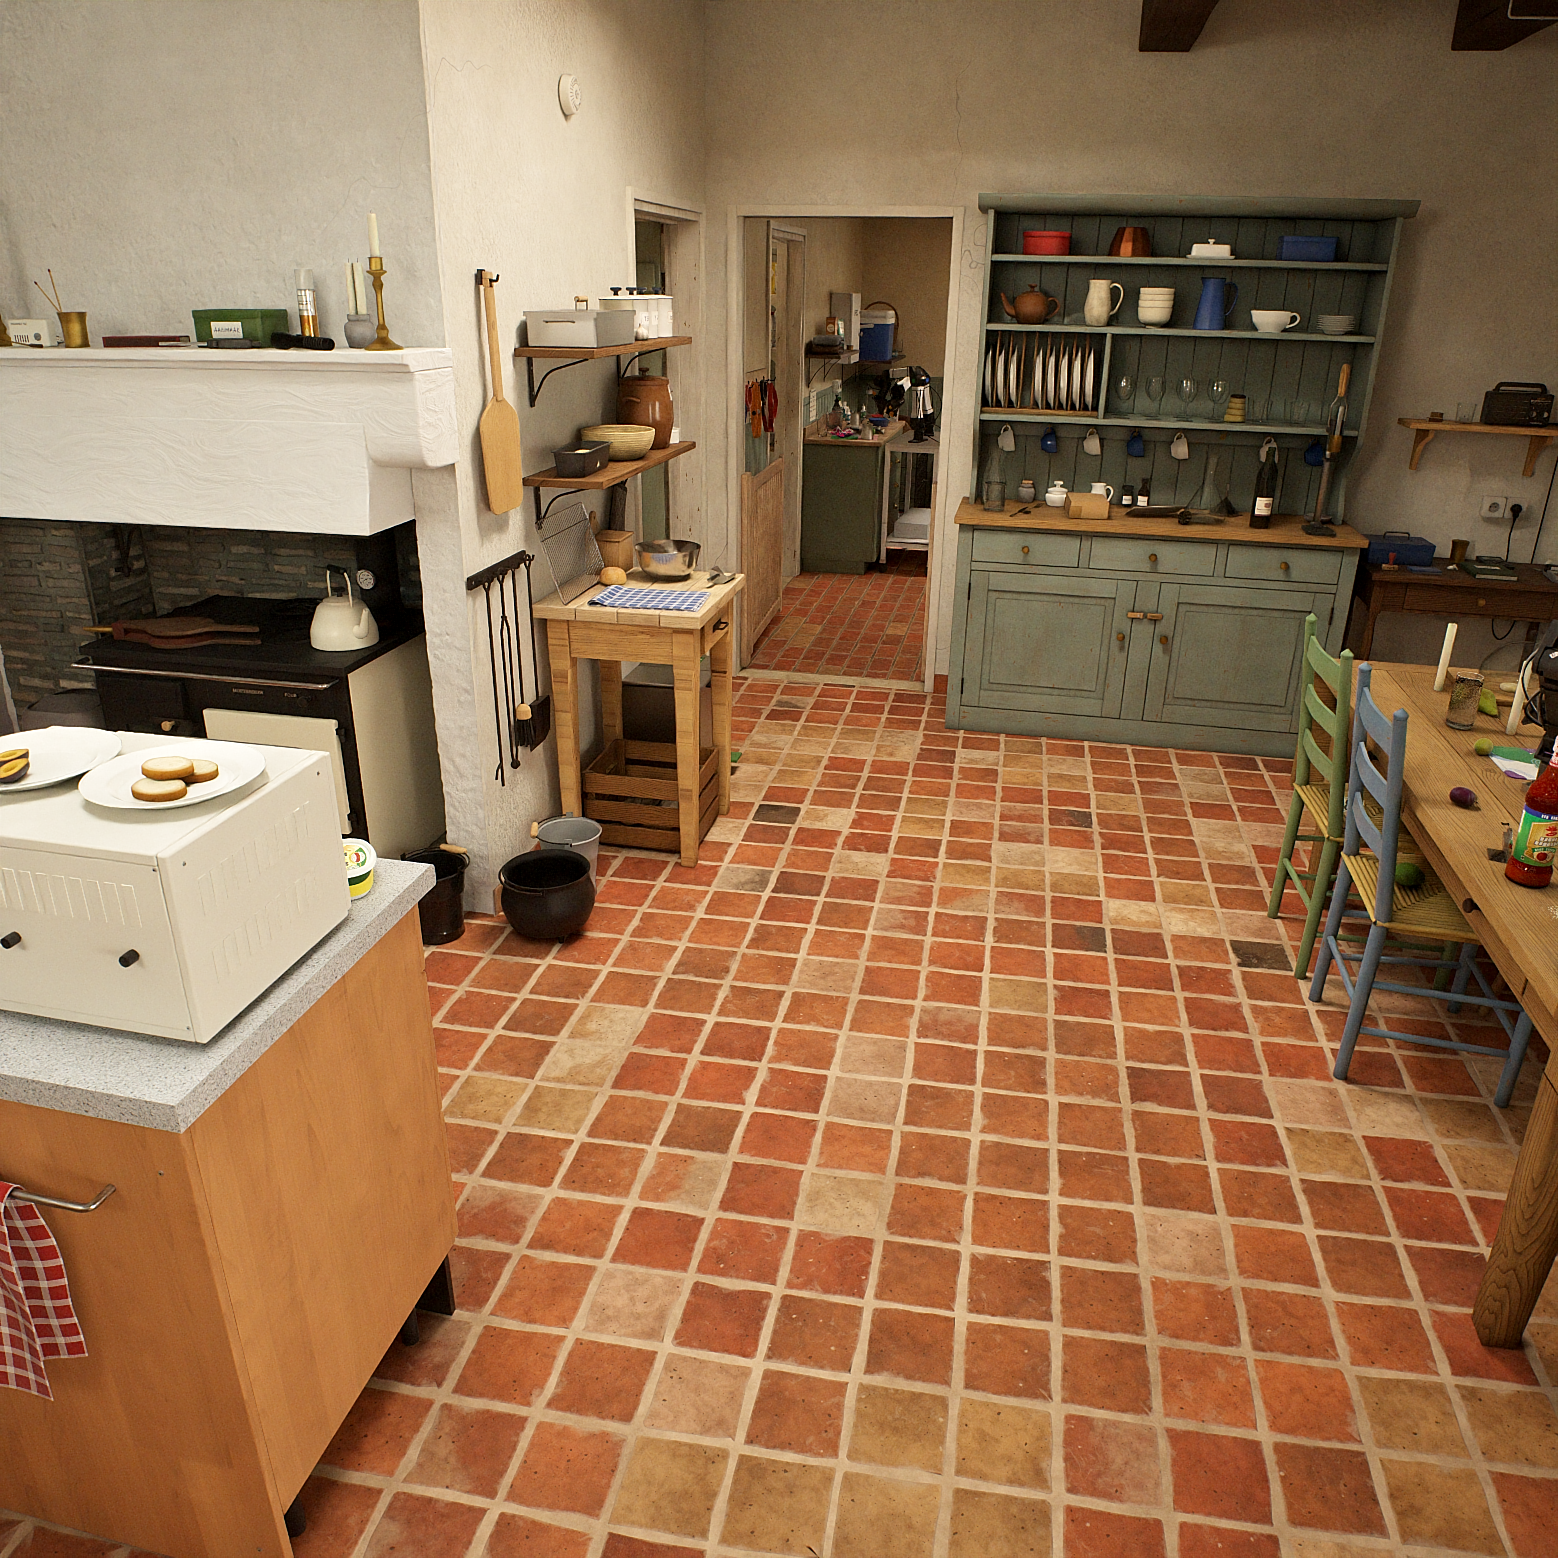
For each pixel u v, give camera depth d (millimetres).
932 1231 2393
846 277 8604
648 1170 2550
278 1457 1630
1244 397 4625
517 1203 2448
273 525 2975
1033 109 4594
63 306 3119
